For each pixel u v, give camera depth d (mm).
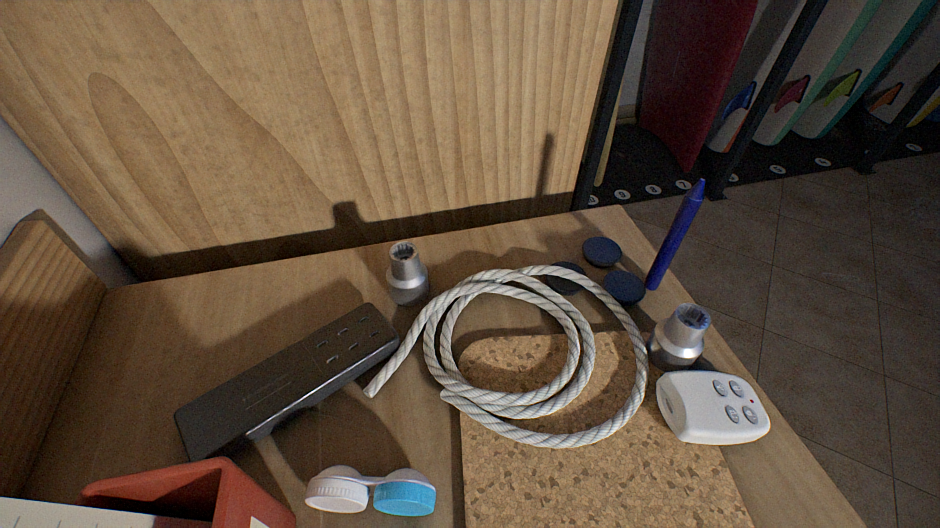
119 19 254
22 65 259
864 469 1098
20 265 254
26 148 295
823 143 2138
